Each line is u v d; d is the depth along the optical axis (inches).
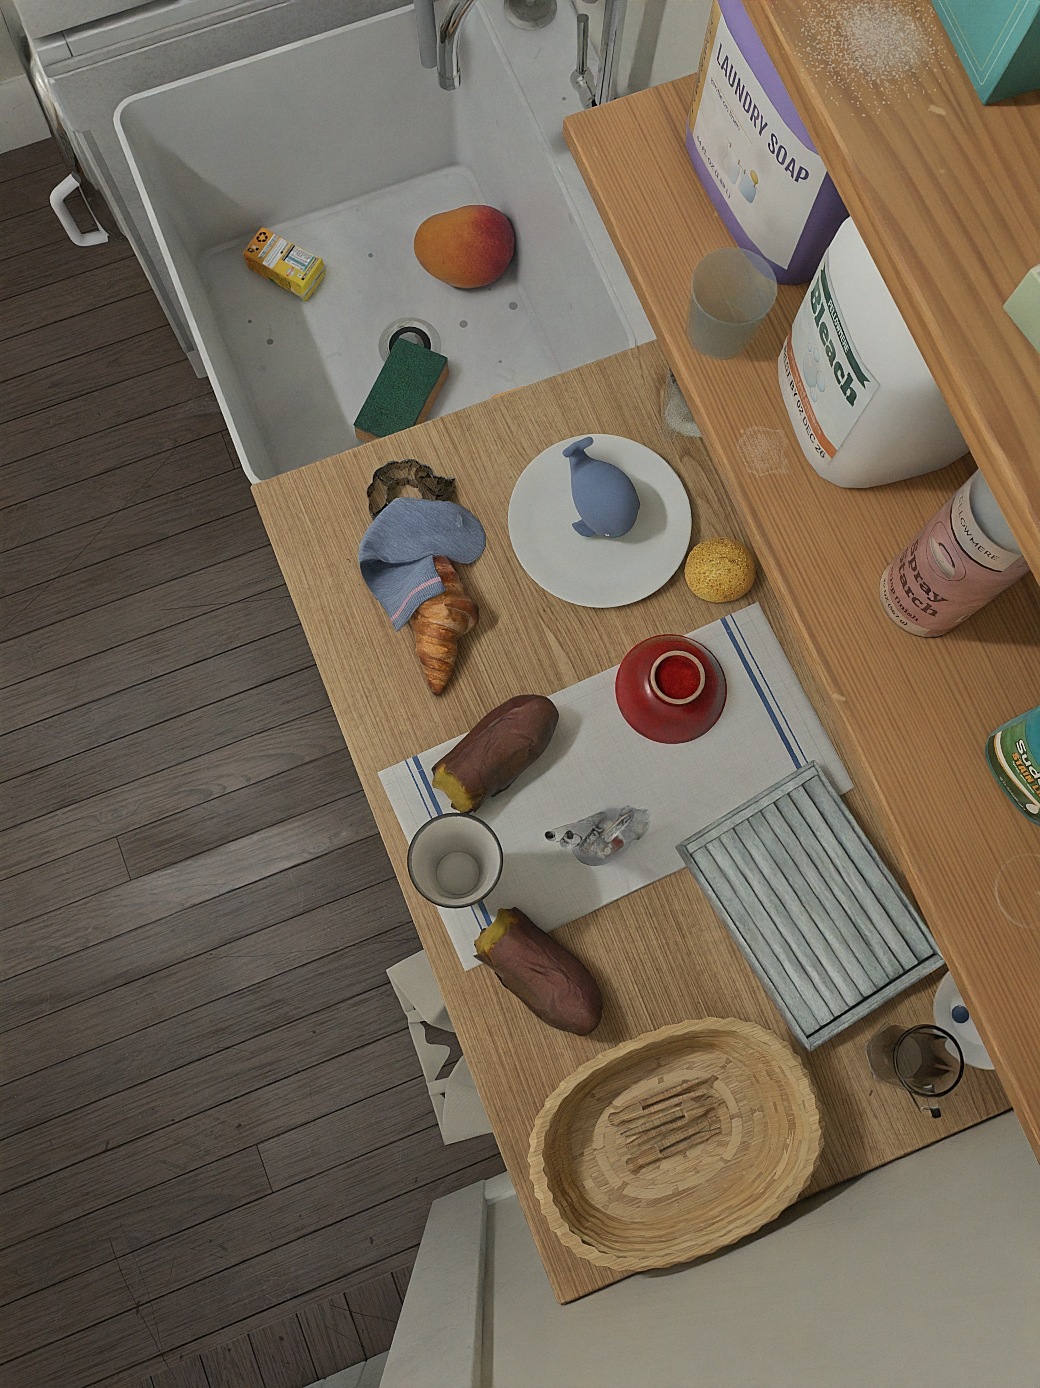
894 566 34.29
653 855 51.01
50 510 92.10
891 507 36.08
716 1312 39.94
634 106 38.85
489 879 45.86
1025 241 22.97
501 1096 48.92
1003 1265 34.21
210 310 70.37
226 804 87.56
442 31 49.32
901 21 23.97
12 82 92.84
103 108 65.74
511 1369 42.67
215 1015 84.42
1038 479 21.95
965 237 22.97
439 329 72.06
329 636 52.88
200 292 68.42
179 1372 79.57
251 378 71.20
